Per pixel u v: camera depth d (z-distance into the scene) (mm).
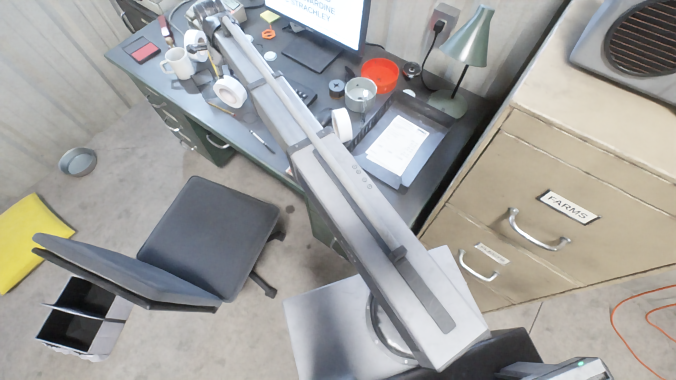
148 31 1440
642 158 431
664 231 486
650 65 438
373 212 463
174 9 1495
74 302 1581
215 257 1247
